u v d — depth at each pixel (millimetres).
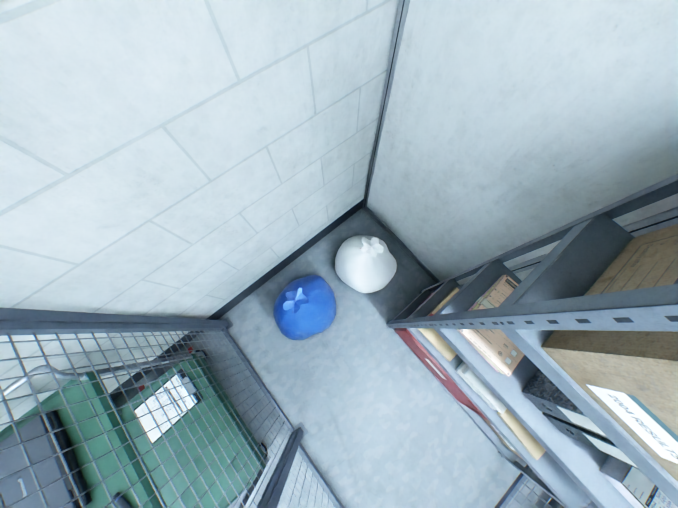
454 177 1028
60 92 420
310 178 1157
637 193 497
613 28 470
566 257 535
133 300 961
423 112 939
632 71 485
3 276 579
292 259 1830
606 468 741
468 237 1207
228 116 655
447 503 1435
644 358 313
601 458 760
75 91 431
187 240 910
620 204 513
